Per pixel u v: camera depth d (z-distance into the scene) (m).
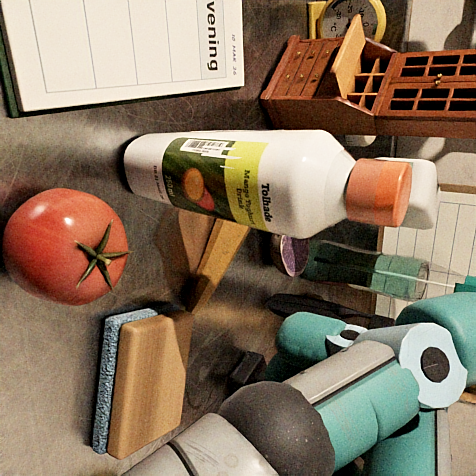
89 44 0.251
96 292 0.235
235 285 0.451
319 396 0.095
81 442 0.311
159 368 0.323
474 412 0.648
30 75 0.226
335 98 0.392
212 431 0.088
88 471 0.322
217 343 0.441
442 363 0.106
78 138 0.267
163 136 0.290
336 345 0.156
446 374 0.106
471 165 0.565
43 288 0.221
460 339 0.109
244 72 0.400
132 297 0.329
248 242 0.458
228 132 0.272
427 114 0.371
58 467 0.297
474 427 0.654
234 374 0.470
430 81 0.387
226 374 0.467
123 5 0.266
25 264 0.215
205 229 0.390
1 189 0.233
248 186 0.242
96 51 0.256
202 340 0.417
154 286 0.347
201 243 0.389
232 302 0.452
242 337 0.482
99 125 0.278
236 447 0.084
